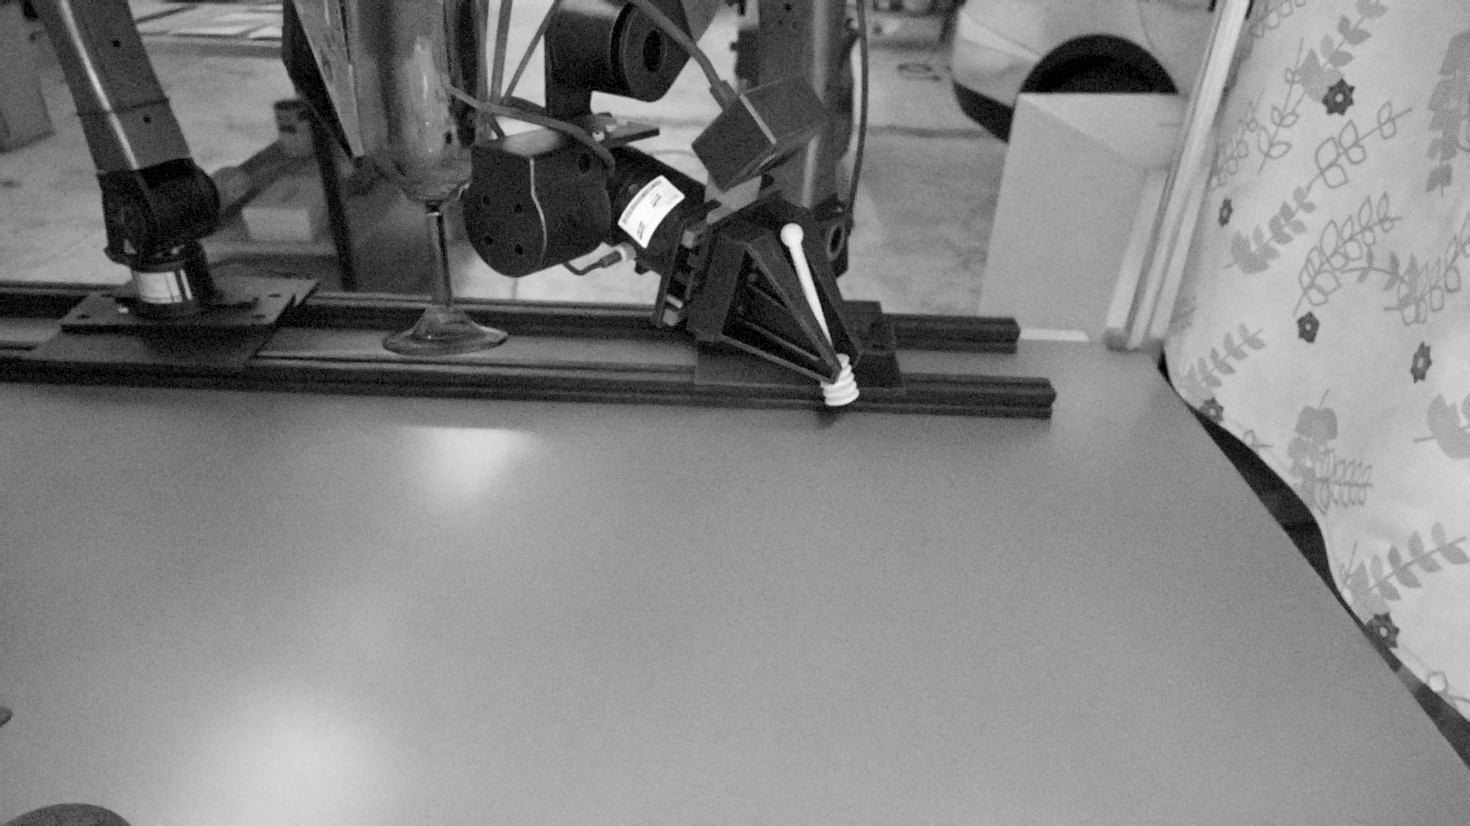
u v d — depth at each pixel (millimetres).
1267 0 812
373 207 2956
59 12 735
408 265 3327
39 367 852
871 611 649
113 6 761
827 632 630
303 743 538
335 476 757
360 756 532
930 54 7060
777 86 503
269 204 2675
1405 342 649
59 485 732
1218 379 877
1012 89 3830
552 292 3184
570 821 503
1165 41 3195
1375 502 653
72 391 850
